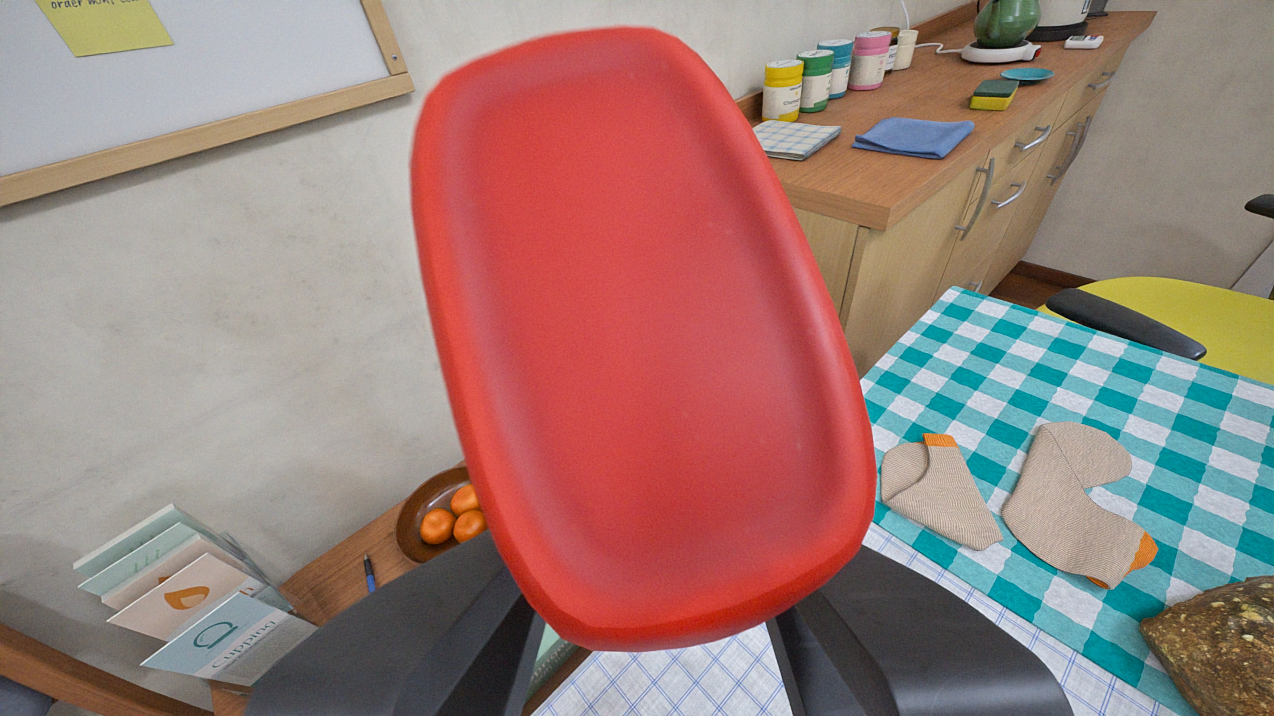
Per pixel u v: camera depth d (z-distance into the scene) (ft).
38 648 1.863
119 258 1.711
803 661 0.302
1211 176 4.862
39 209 1.539
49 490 1.869
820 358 0.169
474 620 0.250
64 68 1.428
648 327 0.174
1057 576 1.467
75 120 1.485
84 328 1.732
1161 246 5.408
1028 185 4.542
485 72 0.196
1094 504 1.597
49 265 1.607
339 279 2.226
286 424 2.360
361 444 2.684
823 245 2.686
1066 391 1.978
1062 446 1.780
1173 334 2.339
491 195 0.186
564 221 0.184
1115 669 1.282
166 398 1.988
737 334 0.175
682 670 1.407
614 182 0.188
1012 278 6.543
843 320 2.867
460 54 2.144
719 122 0.192
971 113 3.098
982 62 3.854
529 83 0.198
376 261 2.300
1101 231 5.722
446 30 2.067
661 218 0.185
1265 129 4.468
